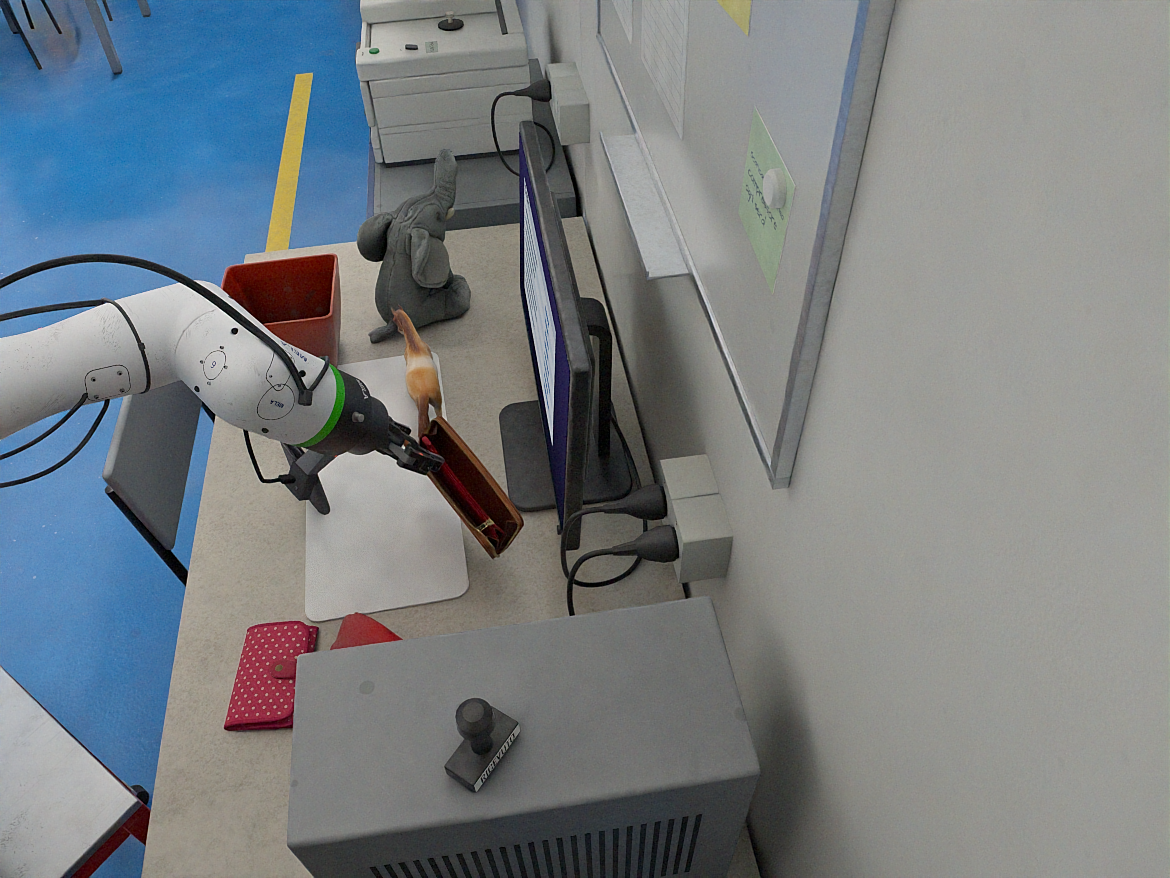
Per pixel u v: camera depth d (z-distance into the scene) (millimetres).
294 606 1226
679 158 922
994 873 458
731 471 922
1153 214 291
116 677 1966
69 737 1134
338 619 1211
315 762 706
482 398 1496
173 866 990
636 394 1504
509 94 1728
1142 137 291
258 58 4146
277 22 4435
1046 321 360
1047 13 330
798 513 719
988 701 446
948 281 435
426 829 674
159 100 3885
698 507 975
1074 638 367
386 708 738
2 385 833
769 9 599
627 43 1118
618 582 1243
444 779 696
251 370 884
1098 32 304
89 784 1091
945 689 493
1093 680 357
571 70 1704
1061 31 323
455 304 1607
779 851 917
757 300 719
